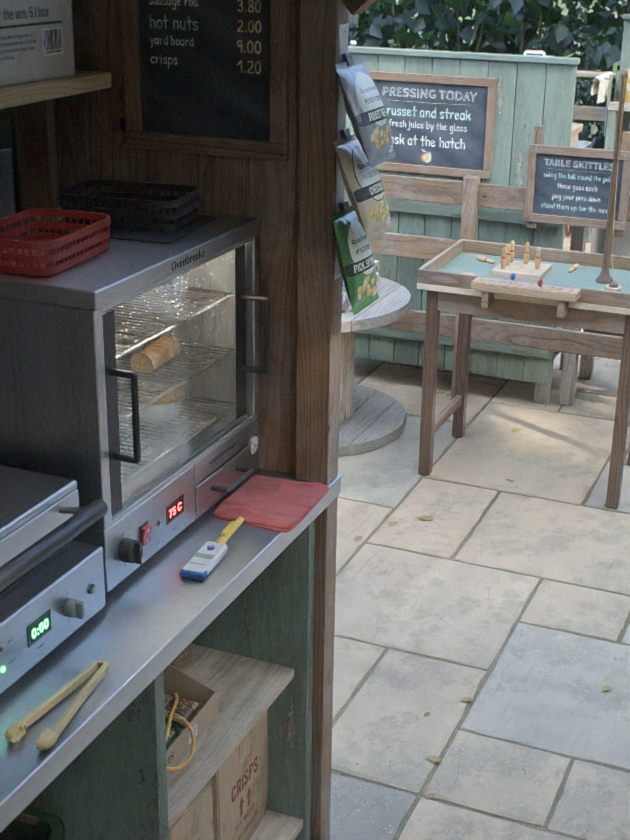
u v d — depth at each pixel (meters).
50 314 1.945
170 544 2.279
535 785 3.114
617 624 3.837
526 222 5.296
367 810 3.015
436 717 3.372
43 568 1.930
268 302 2.386
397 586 4.038
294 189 2.367
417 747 3.249
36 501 1.882
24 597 1.851
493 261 4.834
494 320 5.362
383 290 5.211
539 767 3.181
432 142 5.349
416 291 5.603
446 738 3.286
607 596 3.997
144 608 2.067
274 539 2.305
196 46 2.341
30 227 2.171
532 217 5.111
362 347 5.794
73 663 1.912
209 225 2.322
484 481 4.804
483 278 4.454
